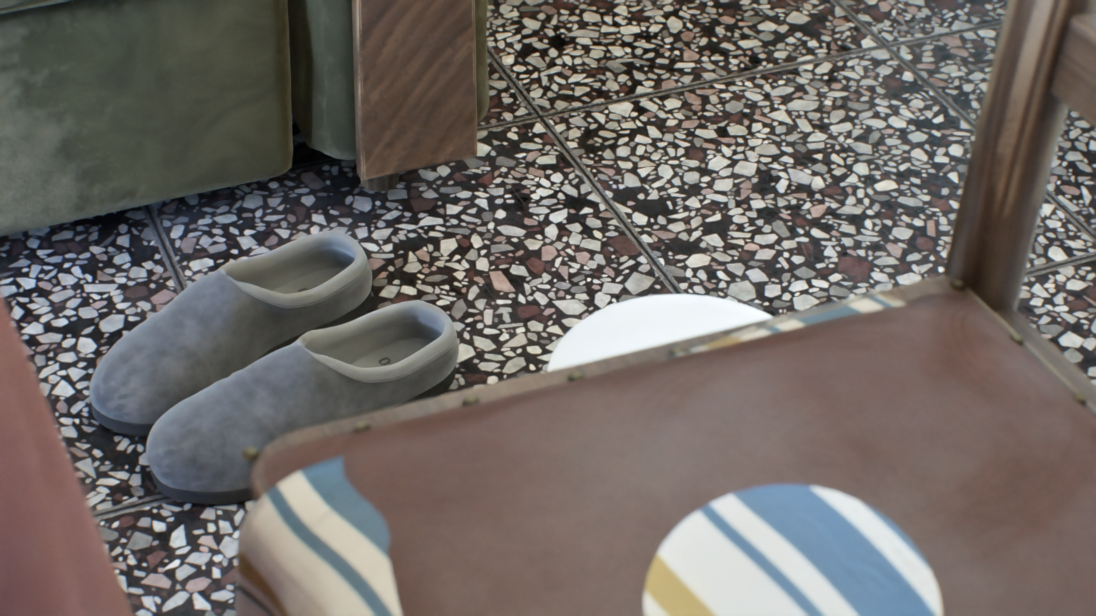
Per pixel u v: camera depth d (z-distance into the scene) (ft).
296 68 5.449
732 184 5.891
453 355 5.021
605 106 6.246
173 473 4.657
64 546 2.112
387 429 2.721
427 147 5.449
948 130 6.166
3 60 4.879
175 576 4.520
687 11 6.772
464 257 5.566
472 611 2.383
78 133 5.092
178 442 4.662
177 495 4.696
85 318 5.312
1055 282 5.510
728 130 6.141
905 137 6.126
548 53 6.518
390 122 5.349
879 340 2.820
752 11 6.781
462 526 2.495
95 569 2.219
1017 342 2.935
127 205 5.315
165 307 5.061
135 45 5.010
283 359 4.789
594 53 6.522
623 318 3.855
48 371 5.123
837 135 6.128
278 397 4.729
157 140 5.204
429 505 2.531
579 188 5.861
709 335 2.951
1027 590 2.405
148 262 5.527
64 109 5.032
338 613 2.447
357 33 5.145
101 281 5.451
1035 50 2.802
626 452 2.612
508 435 2.643
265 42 5.172
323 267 5.411
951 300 3.011
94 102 5.056
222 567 4.547
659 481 2.570
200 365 4.926
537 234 5.663
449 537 2.481
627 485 2.561
